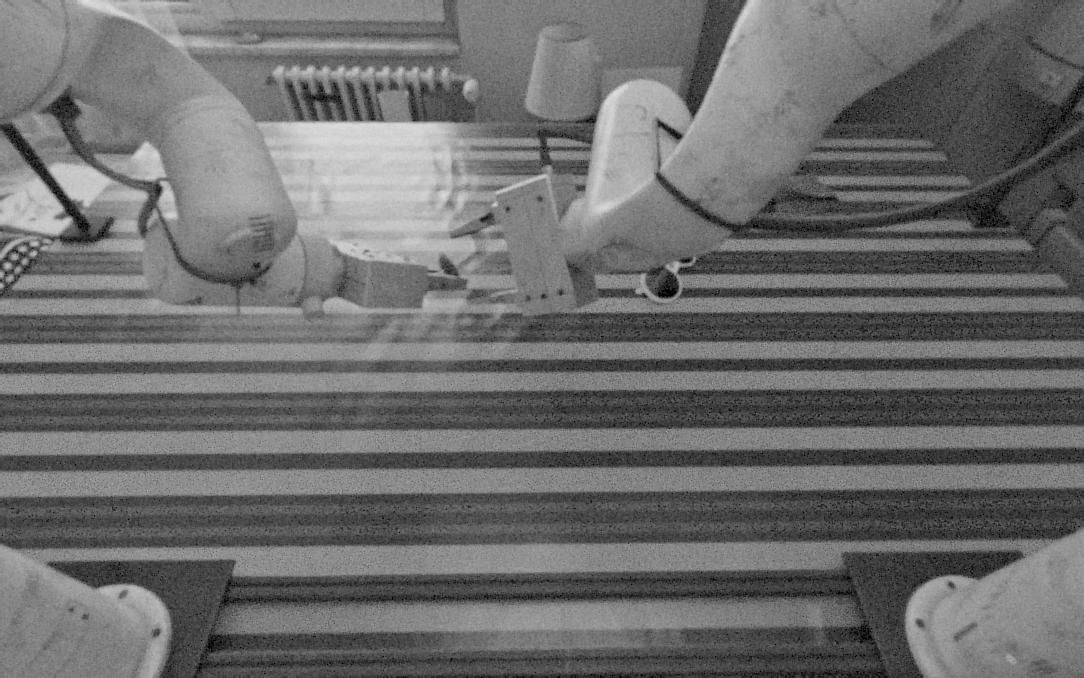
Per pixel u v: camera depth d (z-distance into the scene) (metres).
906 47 0.245
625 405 0.670
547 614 0.512
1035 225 0.975
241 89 1.708
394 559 0.544
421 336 0.741
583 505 0.583
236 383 0.686
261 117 1.778
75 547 0.549
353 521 0.569
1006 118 1.794
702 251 0.447
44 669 0.367
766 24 0.267
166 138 0.385
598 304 0.785
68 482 0.595
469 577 0.514
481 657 0.470
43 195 1.389
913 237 0.896
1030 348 0.738
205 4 1.588
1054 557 0.367
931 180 1.009
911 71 1.391
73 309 0.768
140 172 1.000
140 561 0.515
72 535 0.557
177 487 0.592
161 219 0.382
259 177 0.379
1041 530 0.570
